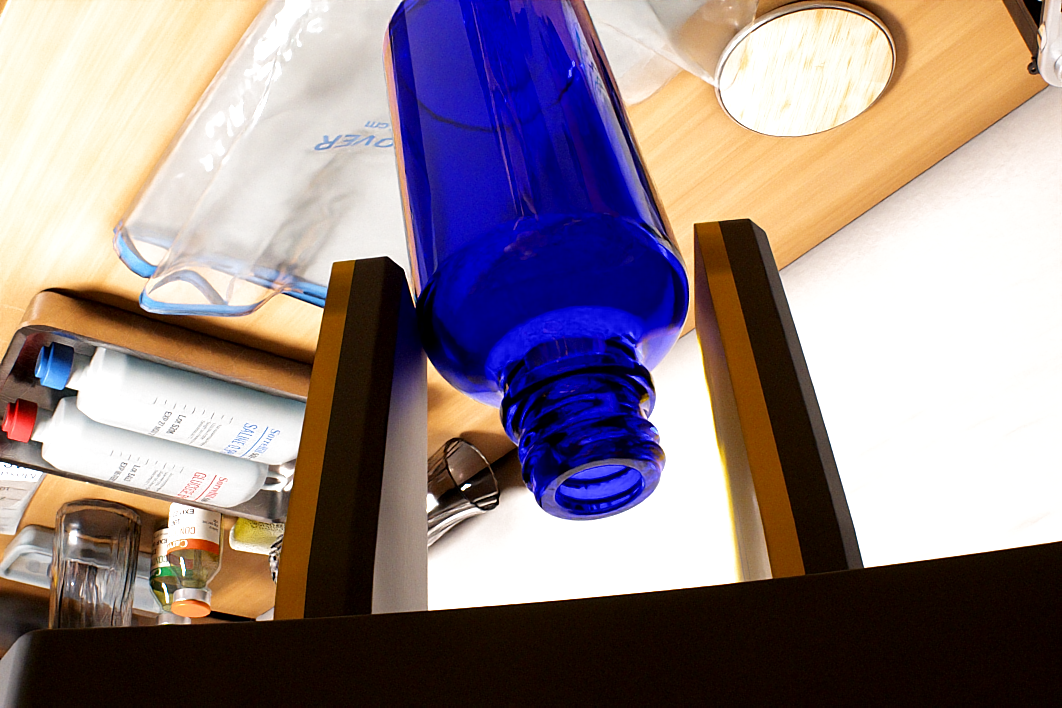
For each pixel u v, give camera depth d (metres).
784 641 0.081
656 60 0.562
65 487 0.921
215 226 0.645
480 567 0.920
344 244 0.671
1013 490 0.551
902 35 0.555
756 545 0.107
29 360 0.742
